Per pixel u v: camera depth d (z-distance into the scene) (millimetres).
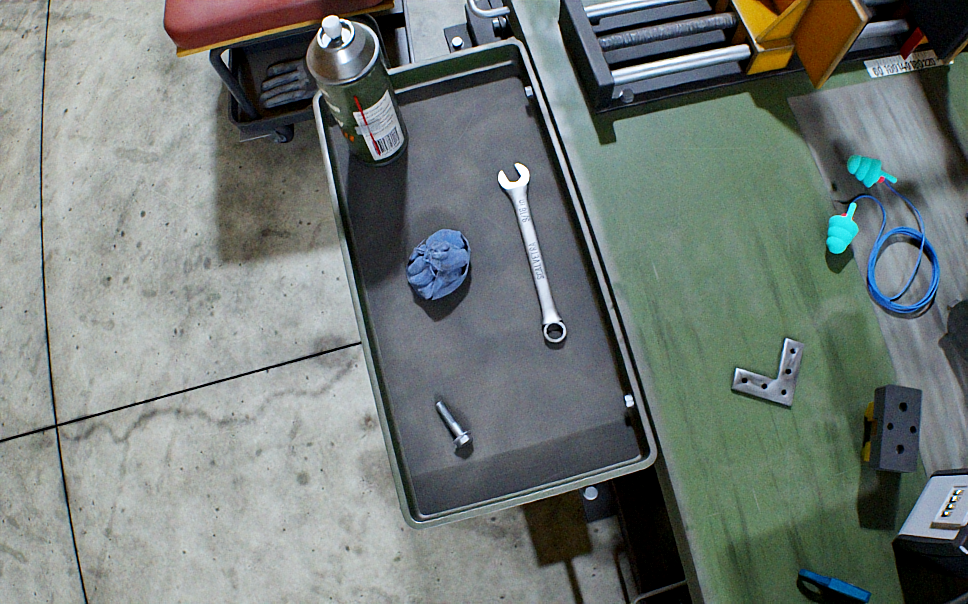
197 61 1361
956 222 619
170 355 1206
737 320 610
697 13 687
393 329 676
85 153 1327
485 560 1091
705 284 620
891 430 516
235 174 1286
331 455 1146
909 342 593
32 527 1139
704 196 640
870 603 539
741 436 585
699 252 627
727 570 557
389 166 718
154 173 1301
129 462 1161
